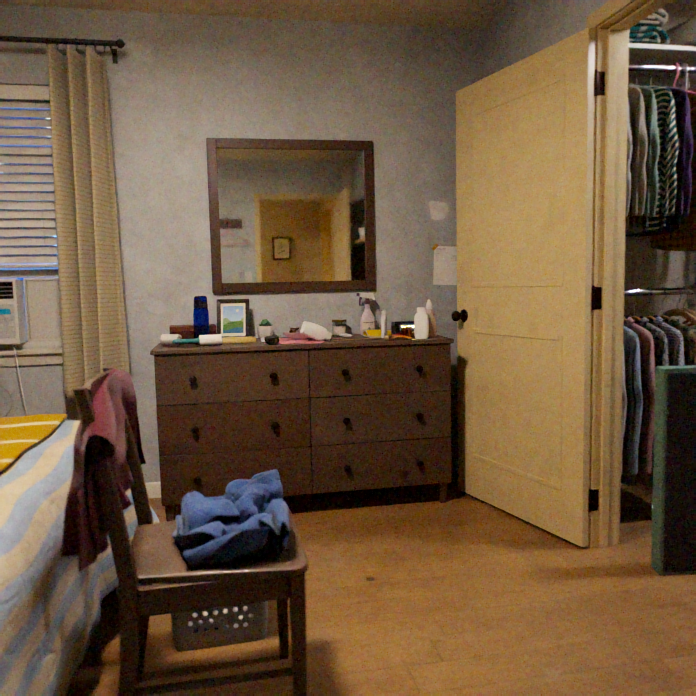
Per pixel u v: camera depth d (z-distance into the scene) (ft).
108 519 4.434
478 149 9.774
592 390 8.227
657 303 10.754
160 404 9.219
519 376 9.243
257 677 4.757
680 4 10.352
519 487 9.392
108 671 5.930
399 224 11.229
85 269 9.846
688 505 7.521
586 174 7.900
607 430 8.257
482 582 7.519
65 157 9.774
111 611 7.041
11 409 10.328
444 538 8.844
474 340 10.156
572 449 8.392
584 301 8.053
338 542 8.791
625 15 7.433
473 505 10.129
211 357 9.292
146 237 10.474
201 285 10.702
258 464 9.558
